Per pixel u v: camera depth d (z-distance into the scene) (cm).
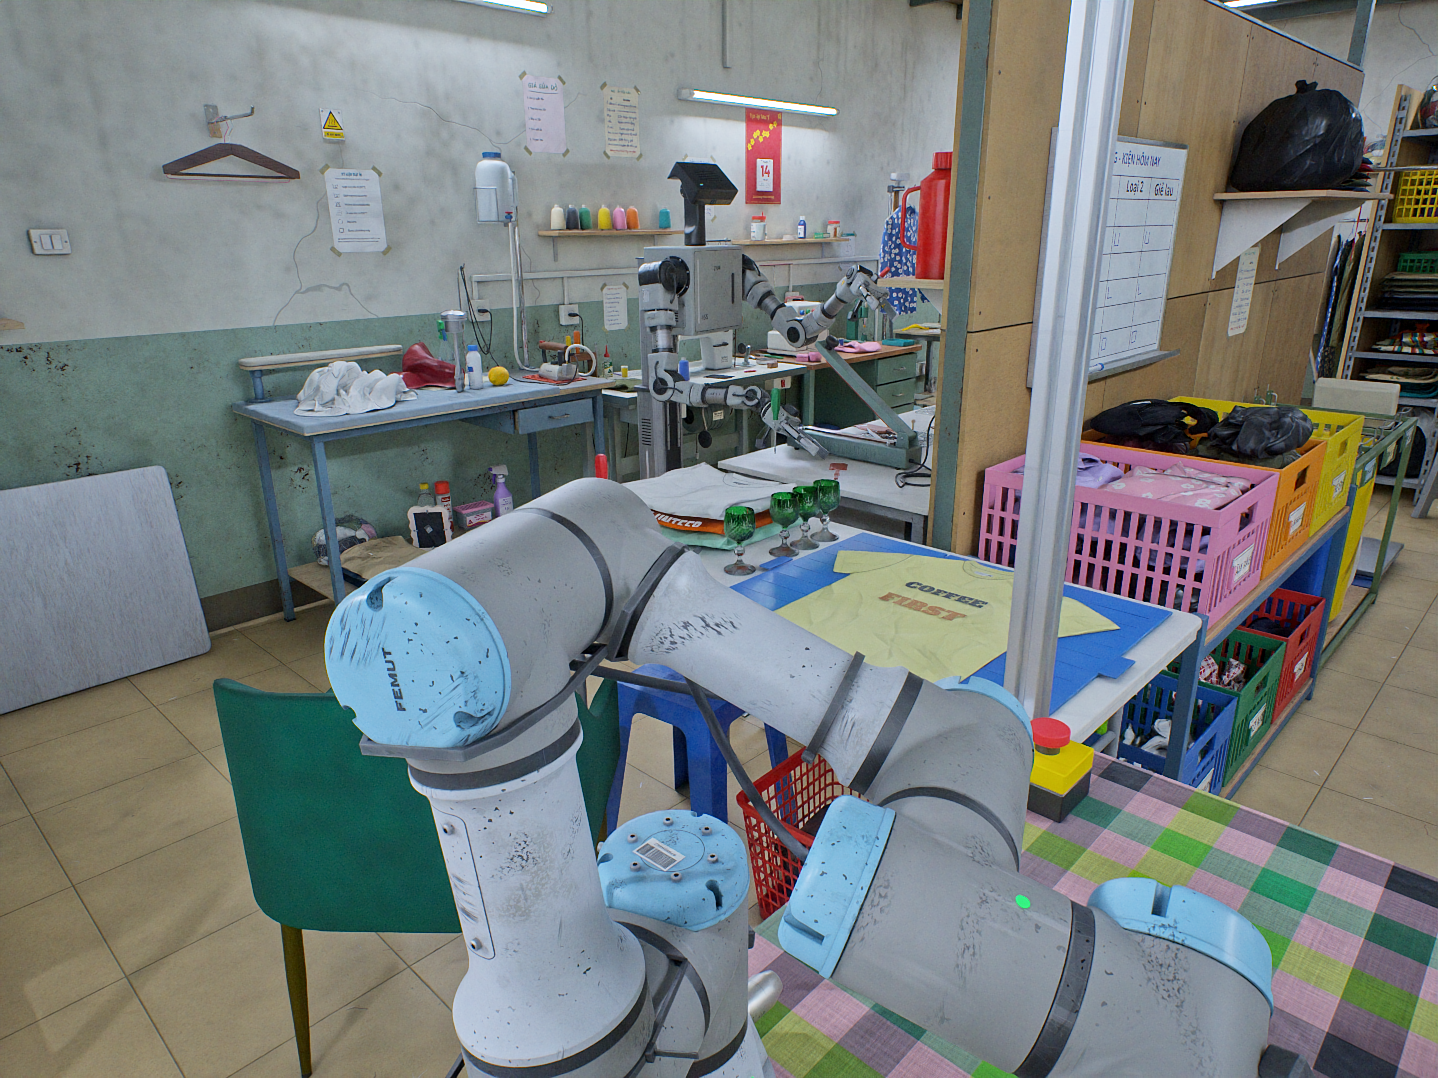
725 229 499.5
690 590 44.3
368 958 193.7
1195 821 90.6
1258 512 200.9
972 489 215.2
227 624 353.8
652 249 292.9
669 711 204.6
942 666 153.2
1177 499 192.8
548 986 40.4
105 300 304.2
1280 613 307.4
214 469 338.8
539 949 40.0
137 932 201.8
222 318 330.2
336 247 353.4
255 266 334.4
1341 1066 64.7
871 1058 65.2
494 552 38.2
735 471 264.9
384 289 370.3
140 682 311.9
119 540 311.9
